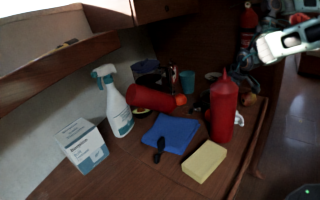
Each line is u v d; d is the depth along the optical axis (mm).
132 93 563
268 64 375
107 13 555
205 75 886
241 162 413
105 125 687
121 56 858
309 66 2056
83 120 517
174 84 907
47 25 507
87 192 413
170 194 379
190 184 393
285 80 2161
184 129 552
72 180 455
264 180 1020
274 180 992
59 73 388
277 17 568
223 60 858
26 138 441
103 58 746
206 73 964
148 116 691
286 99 1770
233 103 415
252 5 574
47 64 354
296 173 968
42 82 347
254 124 527
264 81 754
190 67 1031
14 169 391
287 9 455
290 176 968
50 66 362
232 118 443
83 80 652
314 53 1924
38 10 469
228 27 747
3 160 367
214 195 352
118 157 519
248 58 426
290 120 1459
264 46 362
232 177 382
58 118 549
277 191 912
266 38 349
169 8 590
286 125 1418
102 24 606
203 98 734
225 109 423
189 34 915
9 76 274
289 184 919
